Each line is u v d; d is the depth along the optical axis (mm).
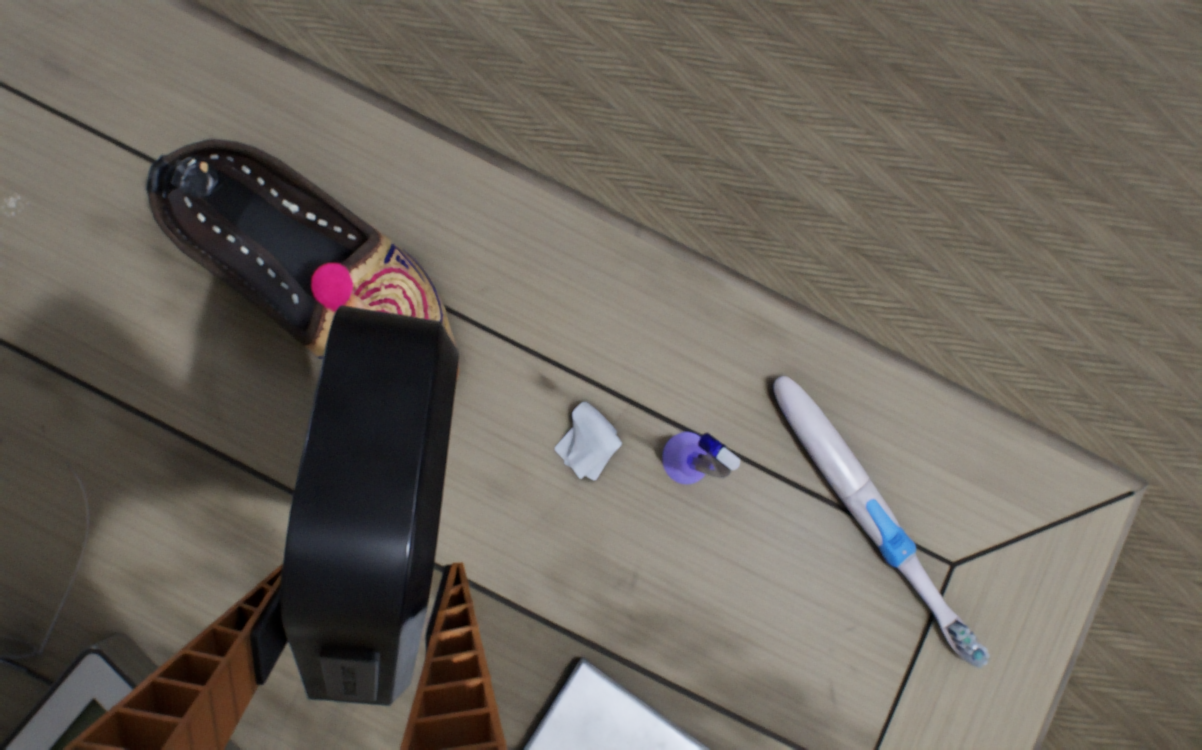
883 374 555
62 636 544
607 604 547
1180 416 1358
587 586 548
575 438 544
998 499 552
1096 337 1362
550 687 545
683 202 1367
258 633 182
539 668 545
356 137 559
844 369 555
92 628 545
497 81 1373
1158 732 1337
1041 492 552
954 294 1364
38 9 561
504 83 1373
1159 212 1371
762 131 1372
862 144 1373
